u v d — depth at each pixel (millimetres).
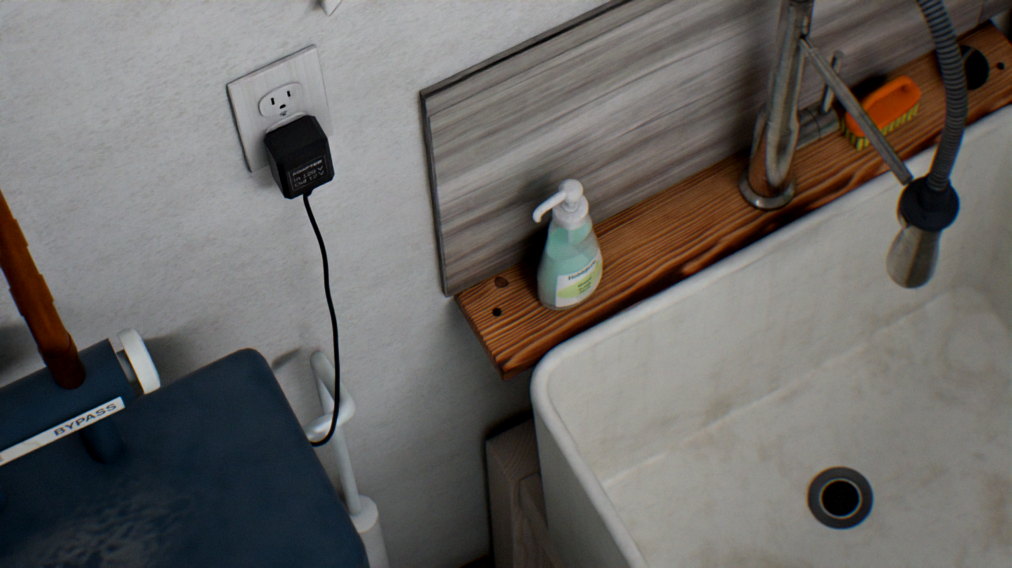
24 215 1369
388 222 1607
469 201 1618
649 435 1926
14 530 1397
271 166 1429
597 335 1698
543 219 1704
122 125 1339
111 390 1321
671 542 1918
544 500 1977
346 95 1435
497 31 1460
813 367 1999
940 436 1938
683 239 1742
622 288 1723
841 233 1774
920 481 1913
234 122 1397
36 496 1411
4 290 1430
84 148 1340
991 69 1798
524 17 1462
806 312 1877
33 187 1348
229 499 1392
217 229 1497
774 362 1937
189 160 1408
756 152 1695
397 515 2123
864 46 1739
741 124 1742
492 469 2058
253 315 1626
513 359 1698
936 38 1297
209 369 1455
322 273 1623
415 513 2143
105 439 1386
